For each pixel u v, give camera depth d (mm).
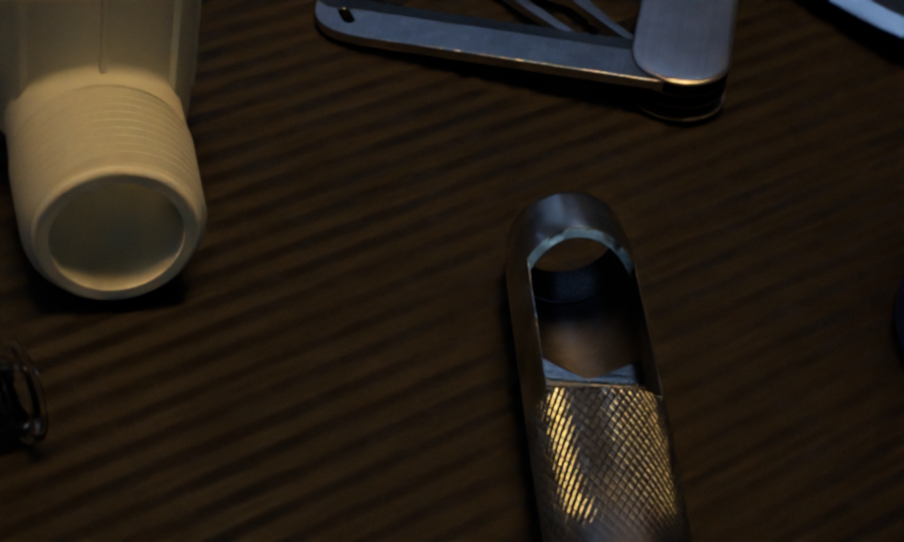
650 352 325
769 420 344
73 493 305
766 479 332
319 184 375
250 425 322
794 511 327
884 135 419
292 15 418
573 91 413
